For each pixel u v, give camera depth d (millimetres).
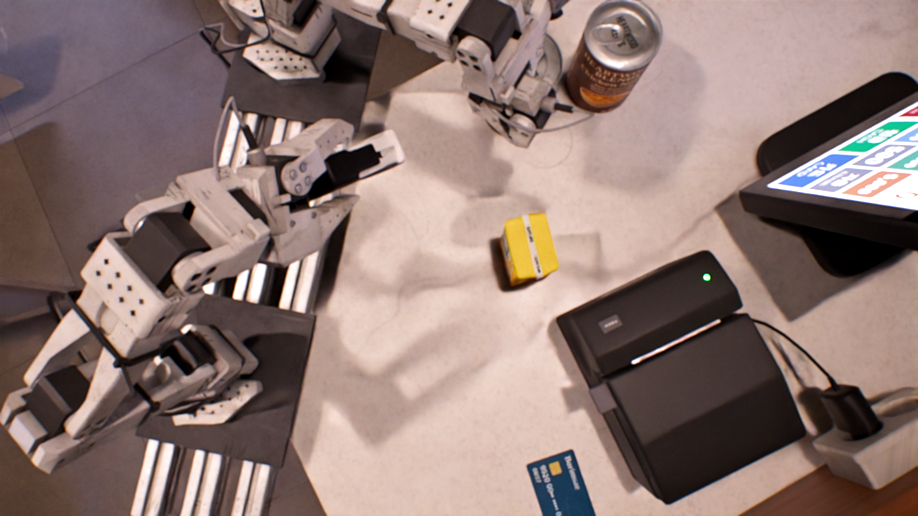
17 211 1609
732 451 483
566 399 607
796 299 616
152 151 1624
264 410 577
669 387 486
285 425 574
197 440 574
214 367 474
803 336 610
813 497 543
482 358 615
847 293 615
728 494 589
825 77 650
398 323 622
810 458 592
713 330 494
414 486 598
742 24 661
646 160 641
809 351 608
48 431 340
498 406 608
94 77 1660
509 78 392
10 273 1584
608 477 595
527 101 414
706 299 495
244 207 338
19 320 1564
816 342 609
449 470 600
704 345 491
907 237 396
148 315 295
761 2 665
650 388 487
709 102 649
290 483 1487
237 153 627
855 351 606
